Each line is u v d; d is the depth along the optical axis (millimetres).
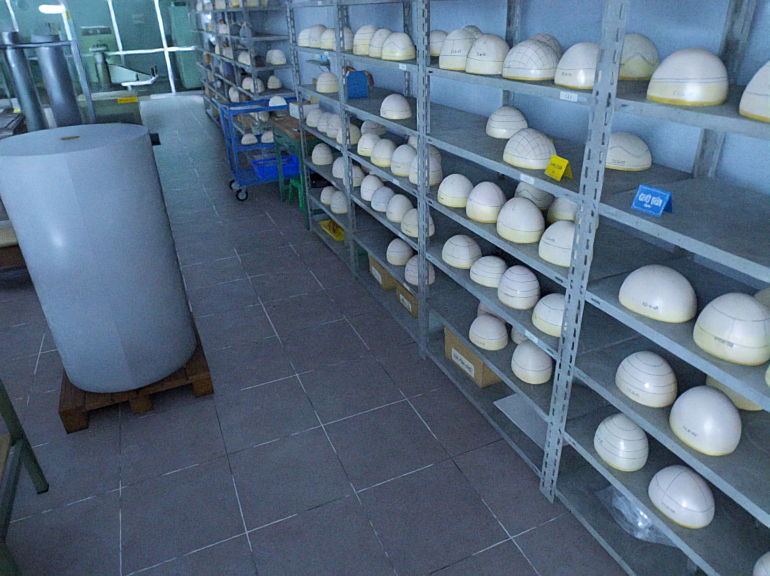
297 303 3479
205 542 1927
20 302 3623
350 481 2157
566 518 1965
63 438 2431
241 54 6068
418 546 1885
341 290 3618
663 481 1546
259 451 2320
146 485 2172
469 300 2702
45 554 1902
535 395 2034
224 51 7189
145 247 2345
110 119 6154
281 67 5515
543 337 1888
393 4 3525
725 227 1296
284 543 1914
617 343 1850
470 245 2393
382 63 2575
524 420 2305
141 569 1840
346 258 3871
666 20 1782
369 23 3928
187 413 2557
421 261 2642
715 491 1610
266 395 2657
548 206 2222
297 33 5607
